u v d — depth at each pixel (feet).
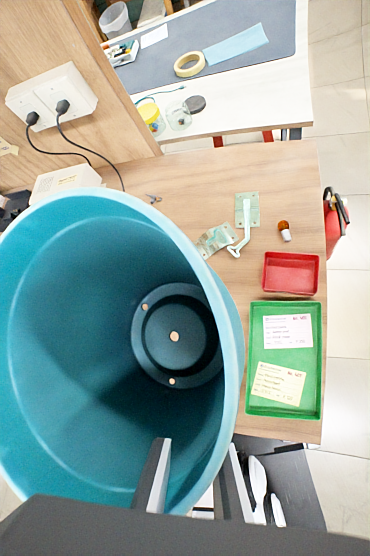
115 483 0.470
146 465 0.318
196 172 2.005
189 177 2.014
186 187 1.999
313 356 1.416
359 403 3.172
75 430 0.615
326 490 3.039
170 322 0.877
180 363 0.852
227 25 2.361
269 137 3.638
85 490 0.454
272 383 1.453
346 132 4.154
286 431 1.365
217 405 0.617
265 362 1.500
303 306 1.501
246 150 1.906
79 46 1.296
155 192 2.087
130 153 2.192
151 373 0.927
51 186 2.194
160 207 2.031
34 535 0.171
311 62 4.770
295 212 1.663
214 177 1.938
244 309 1.626
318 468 3.134
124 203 0.370
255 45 2.153
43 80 1.421
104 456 0.562
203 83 2.259
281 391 1.424
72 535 0.172
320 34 4.870
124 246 0.680
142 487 0.269
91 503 0.200
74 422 0.636
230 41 2.277
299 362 1.435
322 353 1.325
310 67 4.747
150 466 0.313
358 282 3.555
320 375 1.315
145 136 2.017
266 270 1.632
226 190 1.875
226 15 2.405
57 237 0.560
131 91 2.575
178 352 0.858
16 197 2.700
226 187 1.882
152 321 0.903
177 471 0.432
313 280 1.518
